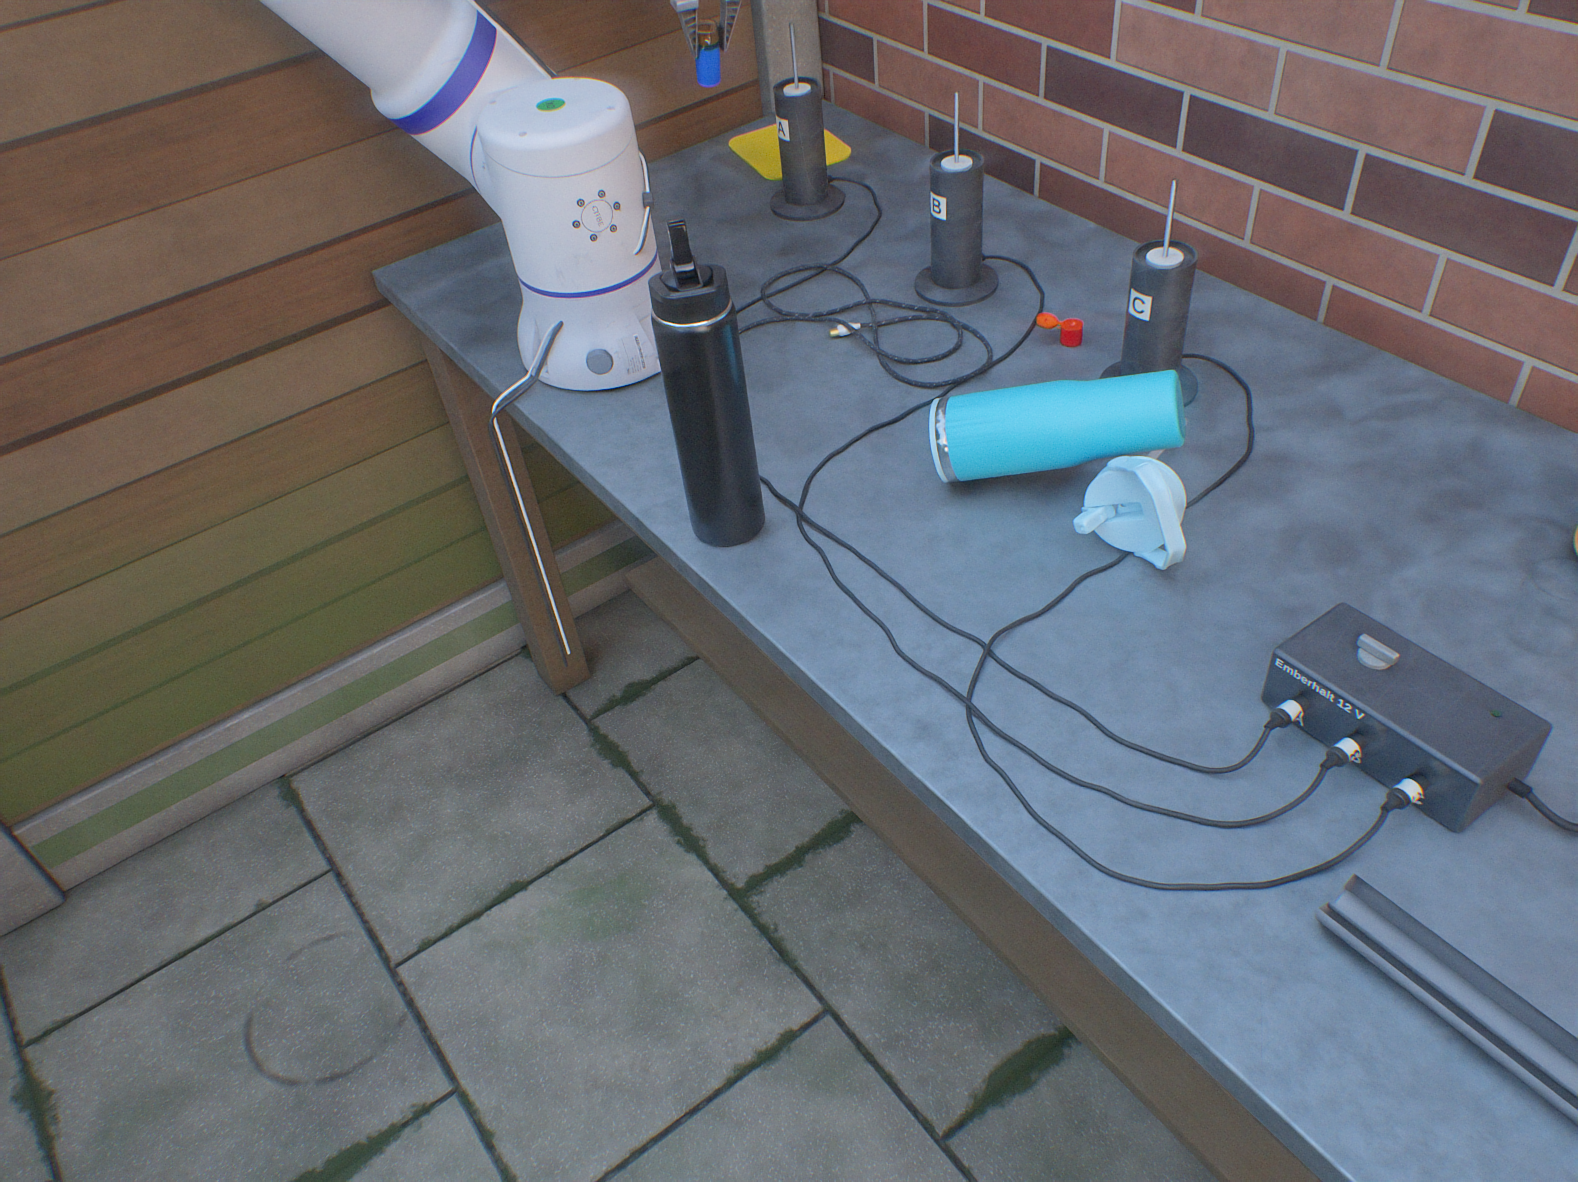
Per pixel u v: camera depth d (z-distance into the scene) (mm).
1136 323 1268
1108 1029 1482
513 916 1884
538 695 2202
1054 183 1687
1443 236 1283
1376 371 1325
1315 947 870
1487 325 1291
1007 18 1619
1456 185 1249
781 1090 1658
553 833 1986
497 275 1649
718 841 1945
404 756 2130
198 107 1527
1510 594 1085
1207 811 955
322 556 1950
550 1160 1622
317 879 1969
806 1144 1605
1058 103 1615
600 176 1292
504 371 1483
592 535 2257
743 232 1672
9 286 1512
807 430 1346
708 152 1853
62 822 1928
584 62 1778
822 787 2000
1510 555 1118
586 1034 1739
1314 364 1344
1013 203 1658
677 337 1058
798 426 1353
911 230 1634
